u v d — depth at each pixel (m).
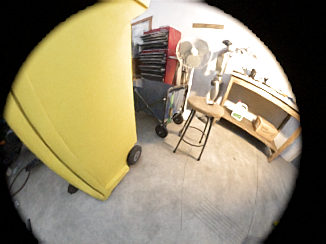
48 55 0.111
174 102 0.984
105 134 0.484
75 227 0.464
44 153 0.201
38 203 0.494
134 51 1.711
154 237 0.490
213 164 0.914
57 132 0.239
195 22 0.843
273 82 0.628
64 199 0.605
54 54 0.123
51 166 0.234
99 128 0.432
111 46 0.267
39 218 0.402
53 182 0.692
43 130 0.183
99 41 0.205
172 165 0.918
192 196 0.701
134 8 0.187
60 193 0.633
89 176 0.430
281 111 0.704
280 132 0.827
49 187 0.644
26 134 0.136
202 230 0.497
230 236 0.411
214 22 0.671
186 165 0.916
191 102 0.654
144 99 1.012
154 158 0.974
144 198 0.701
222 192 0.695
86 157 0.397
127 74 0.429
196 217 0.576
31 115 0.137
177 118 1.306
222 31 0.711
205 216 0.572
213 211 0.590
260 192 0.606
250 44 0.569
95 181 0.485
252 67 0.768
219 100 1.532
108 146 0.541
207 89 1.586
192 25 0.915
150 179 0.818
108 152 0.560
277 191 0.542
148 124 1.372
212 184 0.761
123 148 0.696
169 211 0.627
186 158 0.975
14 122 0.098
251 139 1.218
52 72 0.147
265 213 0.438
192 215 0.591
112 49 0.279
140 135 1.209
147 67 1.597
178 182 0.796
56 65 0.146
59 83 0.183
